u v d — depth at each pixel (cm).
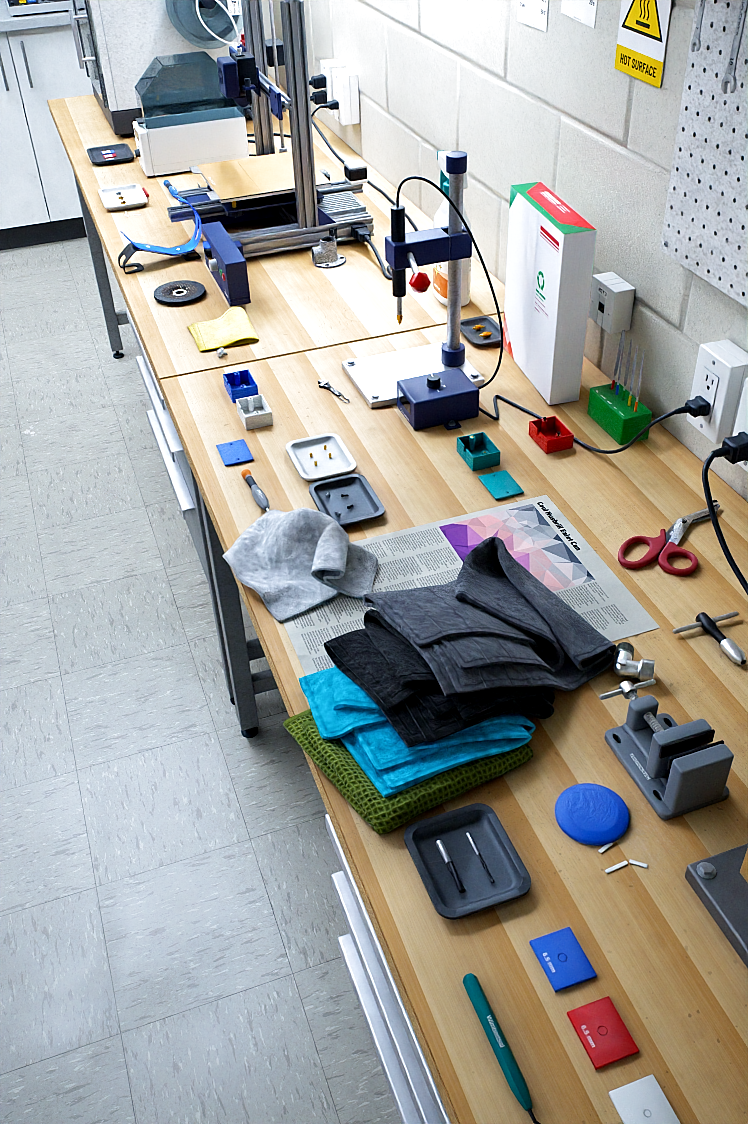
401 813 100.2
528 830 100.9
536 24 165.0
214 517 143.1
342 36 254.7
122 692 236.6
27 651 248.3
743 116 120.9
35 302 403.8
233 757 220.5
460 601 117.0
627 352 162.8
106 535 283.6
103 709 232.6
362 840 100.6
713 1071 82.3
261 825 206.5
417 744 104.1
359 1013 175.5
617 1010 86.5
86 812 210.3
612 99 150.0
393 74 228.6
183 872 198.4
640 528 138.1
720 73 122.9
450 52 198.9
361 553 132.2
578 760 107.5
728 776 105.3
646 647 120.3
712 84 124.7
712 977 88.5
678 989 87.7
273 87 195.4
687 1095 80.9
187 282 202.8
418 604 115.4
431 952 91.1
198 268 210.5
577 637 117.6
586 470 149.2
